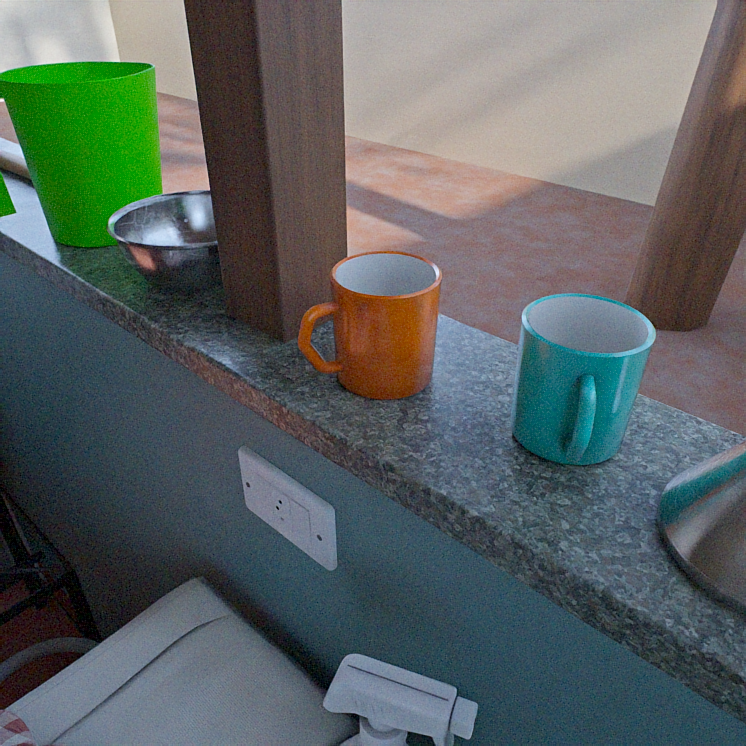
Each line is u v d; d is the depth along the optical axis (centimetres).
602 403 38.3
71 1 752.2
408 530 46.3
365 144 580.2
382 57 544.9
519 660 43.7
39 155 65.5
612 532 36.6
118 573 114.3
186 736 57.8
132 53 792.3
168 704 60.3
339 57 46.8
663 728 36.9
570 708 42.0
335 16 45.1
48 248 70.9
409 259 48.4
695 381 262.9
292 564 62.3
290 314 52.9
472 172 508.5
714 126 249.3
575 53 437.2
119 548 106.3
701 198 263.1
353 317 43.9
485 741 51.2
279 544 62.5
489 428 44.5
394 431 44.2
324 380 49.4
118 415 79.0
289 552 61.6
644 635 32.2
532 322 42.2
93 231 69.9
